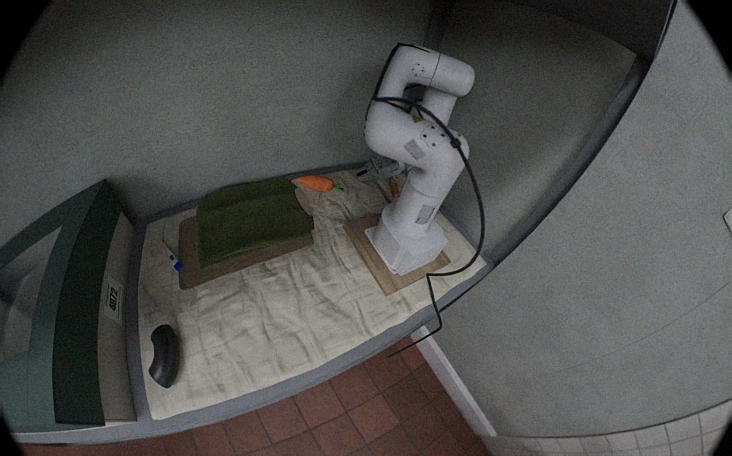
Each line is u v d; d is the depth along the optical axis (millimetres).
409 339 1162
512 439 604
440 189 324
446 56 281
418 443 788
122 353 196
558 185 333
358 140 662
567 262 388
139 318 255
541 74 284
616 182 235
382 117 268
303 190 566
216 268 368
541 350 488
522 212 475
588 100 223
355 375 983
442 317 904
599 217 291
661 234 159
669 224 138
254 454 610
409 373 1036
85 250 162
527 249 489
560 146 326
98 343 145
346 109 546
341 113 549
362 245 470
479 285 678
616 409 225
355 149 687
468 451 761
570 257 378
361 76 476
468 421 869
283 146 541
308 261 434
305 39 329
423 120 273
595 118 227
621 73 128
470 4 304
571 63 211
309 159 625
